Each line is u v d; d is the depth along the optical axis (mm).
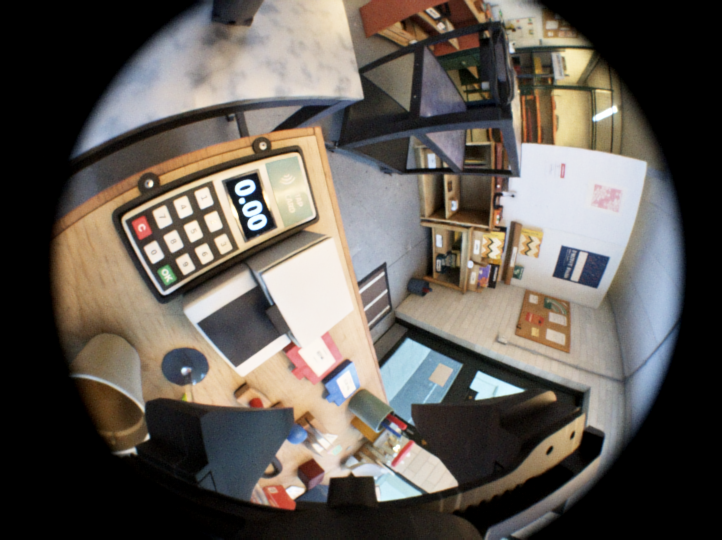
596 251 1290
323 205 257
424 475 839
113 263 96
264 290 173
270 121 857
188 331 162
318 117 367
